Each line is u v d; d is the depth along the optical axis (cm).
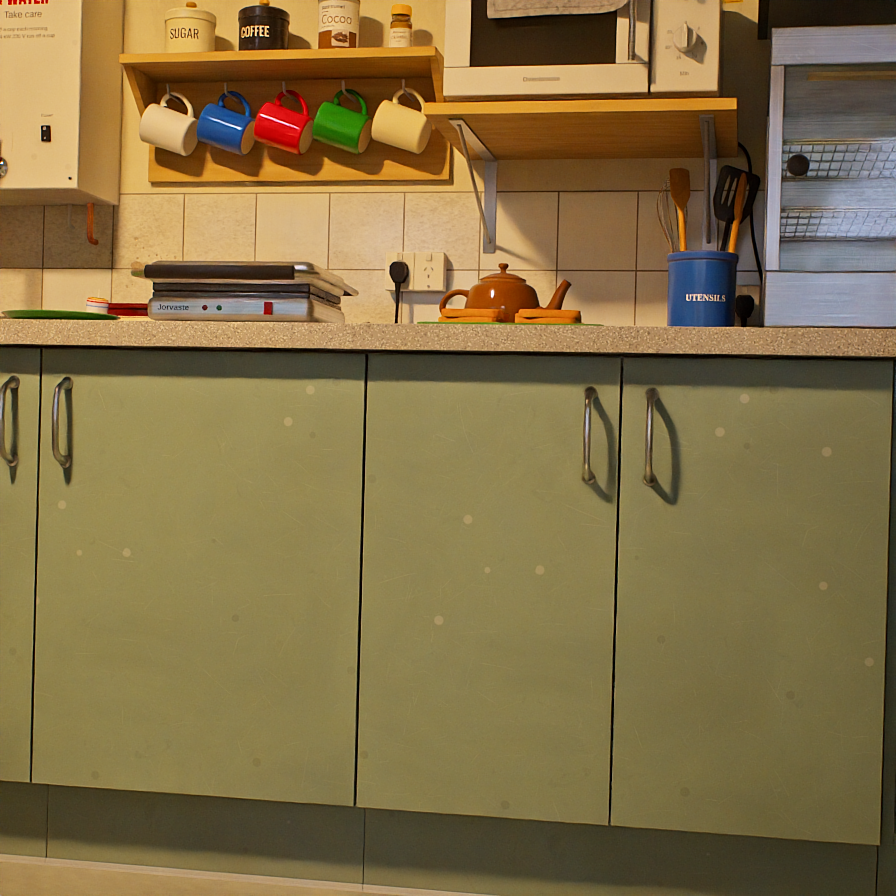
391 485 233.9
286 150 290.5
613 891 233.8
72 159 284.8
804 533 222.0
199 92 299.4
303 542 236.6
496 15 249.5
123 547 242.3
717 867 230.8
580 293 286.6
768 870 229.3
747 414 223.6
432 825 239.2
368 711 234.5
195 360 240.0
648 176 284.3
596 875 234.3
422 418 233.0
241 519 238.5
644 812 226.4
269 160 296.7
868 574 220.3
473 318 242.0
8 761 246.0
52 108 285.6
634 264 284.7
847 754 220.8
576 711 228.4
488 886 237.5
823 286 231.5
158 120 291.6
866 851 226.6
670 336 221.8
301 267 247.3
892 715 221.5
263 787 237.8
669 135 262.9
